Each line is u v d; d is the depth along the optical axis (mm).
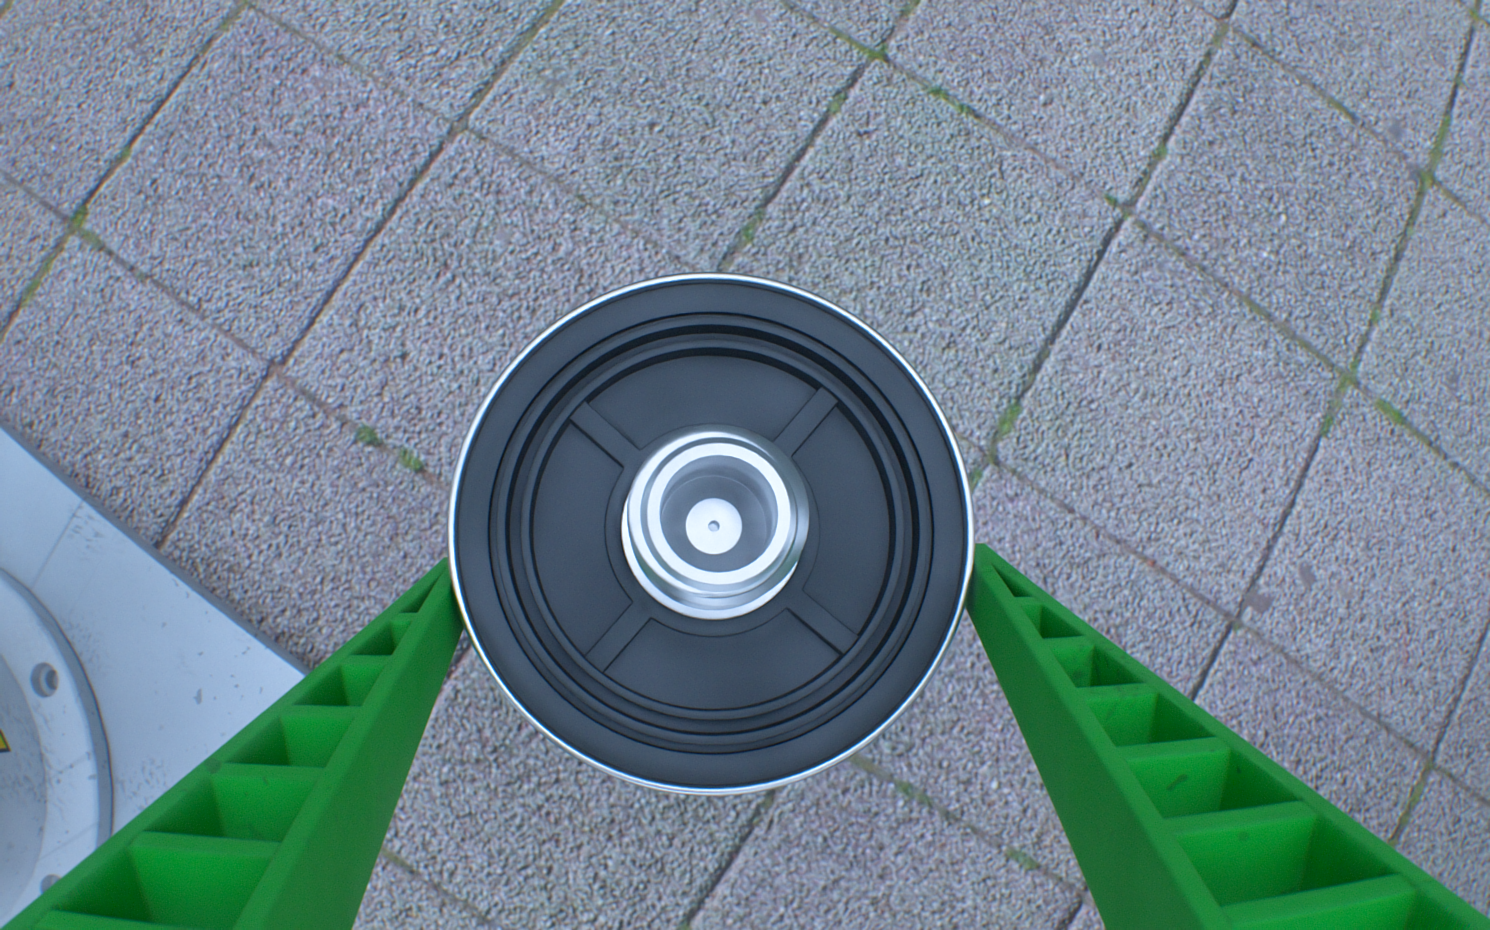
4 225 301
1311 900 89
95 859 98
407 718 146
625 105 317
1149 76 329
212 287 302
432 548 293
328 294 303
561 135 314
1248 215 323
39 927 86
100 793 261
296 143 310
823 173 317
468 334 303
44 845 255
